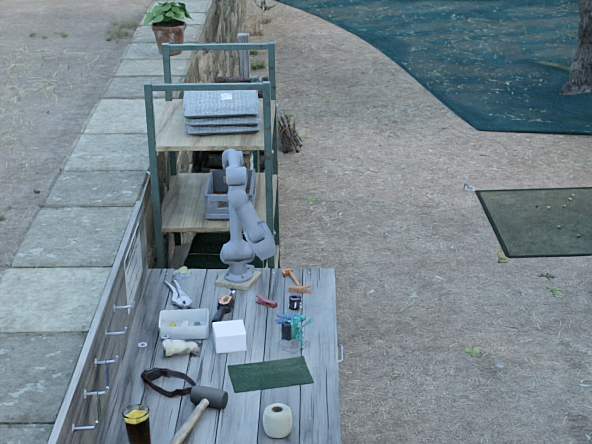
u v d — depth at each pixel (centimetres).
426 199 723.1
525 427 491.5
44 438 309.0
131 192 466.7
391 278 623.0
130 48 668.6
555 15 1143.9
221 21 874.0
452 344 557.3
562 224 684.2
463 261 640.4
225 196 475.1
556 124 845.5
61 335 361.6
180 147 460.4
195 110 467.6
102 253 414.3
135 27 1133.1
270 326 400.9
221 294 423.7
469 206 711.6
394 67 991.5
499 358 544.6
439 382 526.0
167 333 391.4
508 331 568.2
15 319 370.1
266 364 375.8
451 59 1008.8
